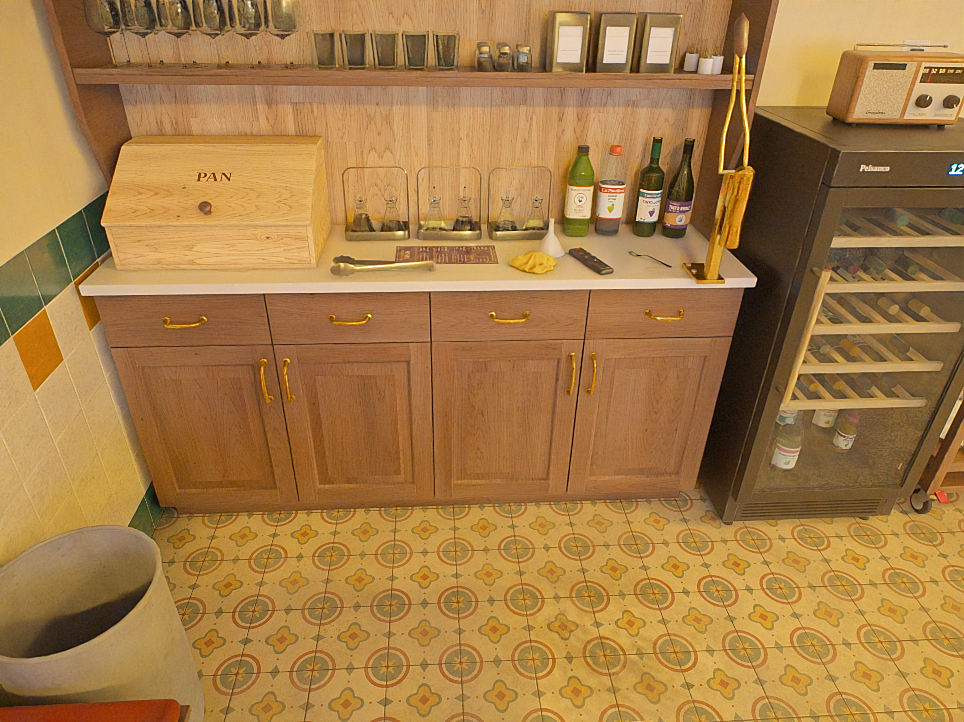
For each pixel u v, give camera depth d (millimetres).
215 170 1810
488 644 1840
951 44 1990
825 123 1782
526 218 2167
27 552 1387
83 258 1775
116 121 1861
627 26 1746
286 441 2042
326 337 1861
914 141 1609
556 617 1921
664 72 1810
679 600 1980
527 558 2110
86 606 1541
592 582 2032
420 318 1850
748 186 1571
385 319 1844
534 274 1819
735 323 1928
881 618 1937
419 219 2145
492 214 2153
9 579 1364
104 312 1776
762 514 2188
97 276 1757
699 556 2130
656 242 2048
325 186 2014
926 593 2018
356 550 2126
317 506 2270
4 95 1463
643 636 1871
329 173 2048
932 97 1702
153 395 1931
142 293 1728
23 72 1533
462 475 2168
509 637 1861
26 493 1509
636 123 2032
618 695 1718
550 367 1970
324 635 1856
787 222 1751
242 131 1967
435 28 1858
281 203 1768
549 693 1719
